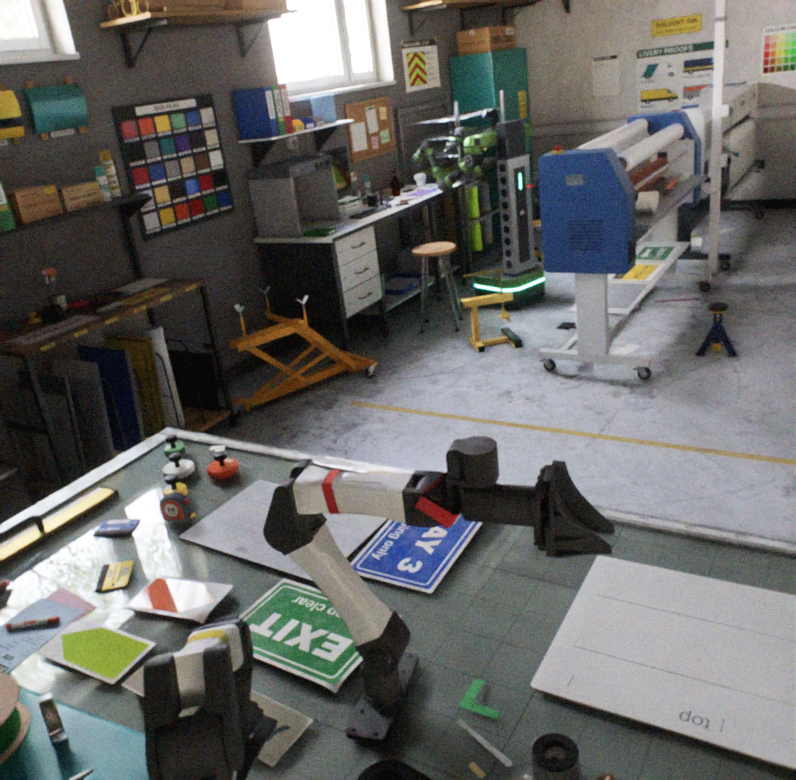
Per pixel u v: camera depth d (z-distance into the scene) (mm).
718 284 6067
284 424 4691
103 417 4053
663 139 4992
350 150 6441
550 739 1167
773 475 3476
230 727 794
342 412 4744
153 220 4761
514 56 7900
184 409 4827
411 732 1275
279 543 1222
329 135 5952
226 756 796
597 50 8522
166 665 830
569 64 8732
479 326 5906
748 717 1197
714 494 3397
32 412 4040
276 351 5881
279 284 5648
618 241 4292
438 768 1203
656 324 5448
